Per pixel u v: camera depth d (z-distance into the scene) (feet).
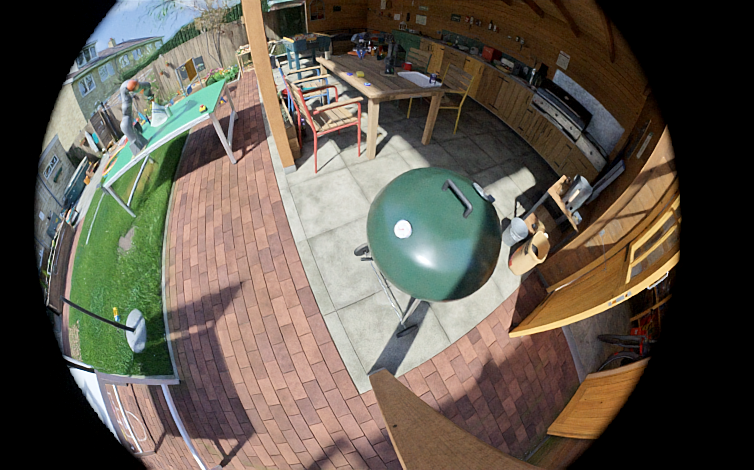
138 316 3.319
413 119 8.497
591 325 3.182
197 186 6.366
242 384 3.183
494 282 4.561
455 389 3.201
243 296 4.391
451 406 2.968
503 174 6.793
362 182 6.313
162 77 11.371
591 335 2.973
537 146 7.388
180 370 2.996
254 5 2.182
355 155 7.001
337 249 5.123
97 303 2.926
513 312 4.063
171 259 4.734
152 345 3.131
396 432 0.891
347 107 8.992
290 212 5.708
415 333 4.014
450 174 2.416
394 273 2.134
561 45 3.756
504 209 5.853
